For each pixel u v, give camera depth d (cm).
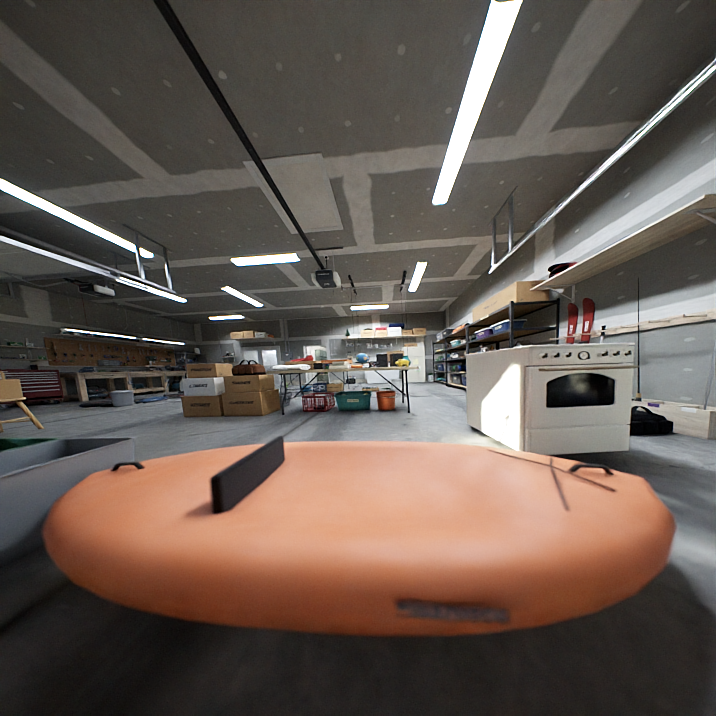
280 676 30.8
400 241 280.4
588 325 192.4
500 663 31.4
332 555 31.2
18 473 52.0
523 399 96.6
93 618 39.0
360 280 399.5
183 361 640.1
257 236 260.6
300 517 46.0
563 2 98.5
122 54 110.0
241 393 214.2
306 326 678.6
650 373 151.1
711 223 119.7
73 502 47.1
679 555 47.8
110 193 192.9
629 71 122.7
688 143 127.2
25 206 204.3
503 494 46.2
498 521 39.5
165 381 554.7
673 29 107.6
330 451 76.6
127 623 38.1
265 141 153.7
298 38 106.6
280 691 29.4
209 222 233.9
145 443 139.6
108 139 149.1
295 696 28.9
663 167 138.7
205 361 717.2
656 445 109.5
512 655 32.3
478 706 27.5
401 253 309.9
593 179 128.1
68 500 48.3
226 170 174.7
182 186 188.2
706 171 120.9
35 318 385.5
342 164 172.7
